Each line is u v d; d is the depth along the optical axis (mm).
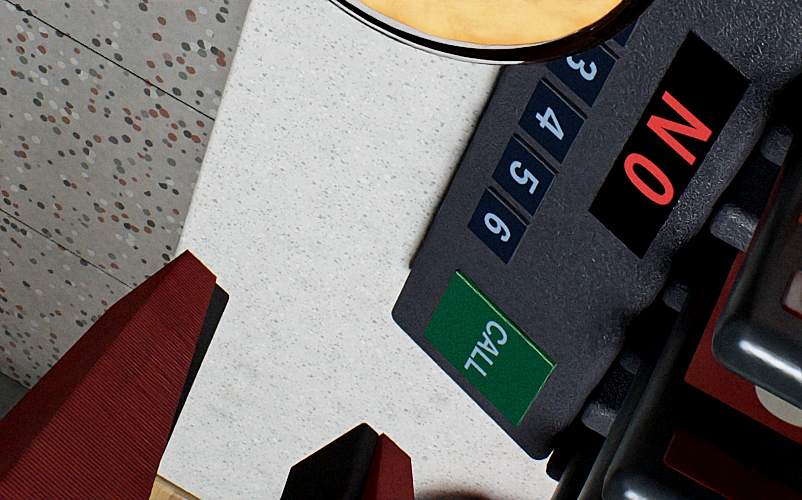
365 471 139
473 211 488
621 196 442
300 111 536
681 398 390
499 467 600
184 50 2014
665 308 469
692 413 388
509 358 499
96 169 2222
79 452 109
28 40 2130
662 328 447
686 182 424
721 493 374
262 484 673
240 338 620
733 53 399
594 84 432
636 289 453
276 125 545
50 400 118
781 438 389
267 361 622
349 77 518
